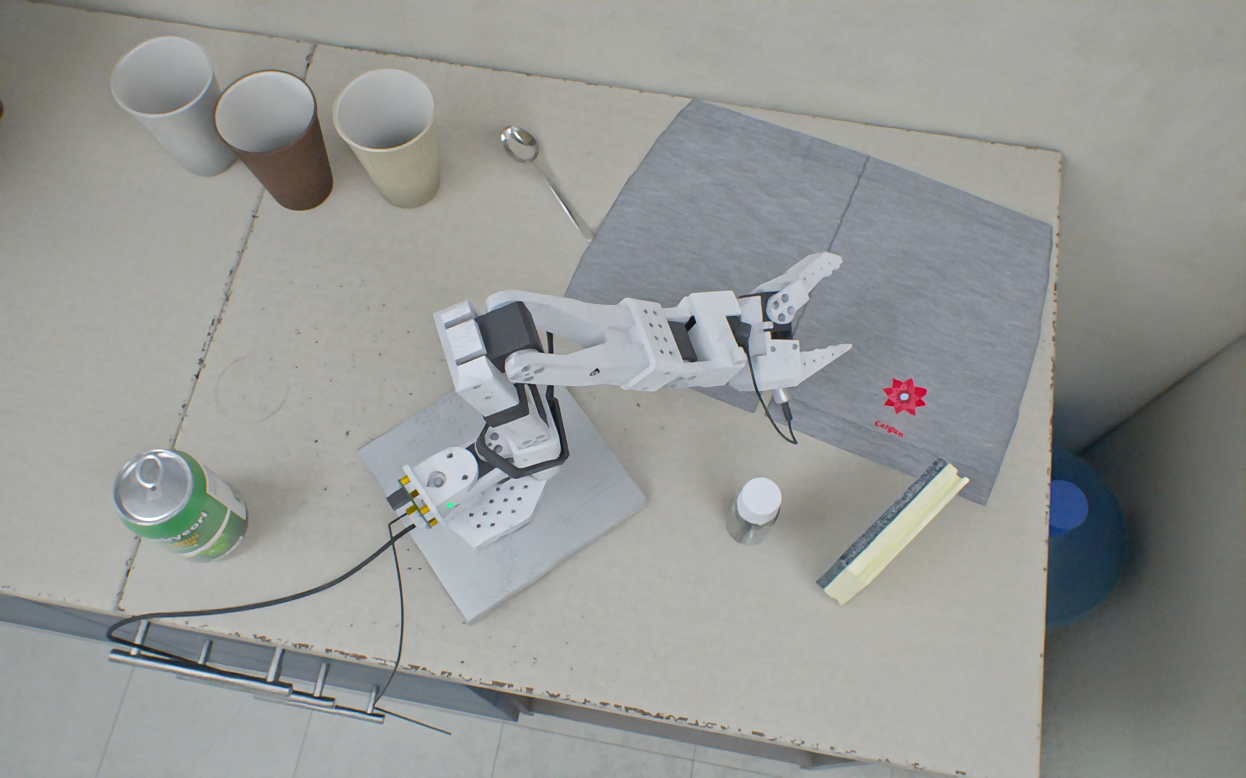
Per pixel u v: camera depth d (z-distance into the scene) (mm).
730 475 830
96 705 1645
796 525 815
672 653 781
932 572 800
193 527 727
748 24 869
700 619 790
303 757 1612
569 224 915
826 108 951
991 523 813
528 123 954
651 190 921
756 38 883
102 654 1673
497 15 917
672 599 795
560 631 788
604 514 805
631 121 953
